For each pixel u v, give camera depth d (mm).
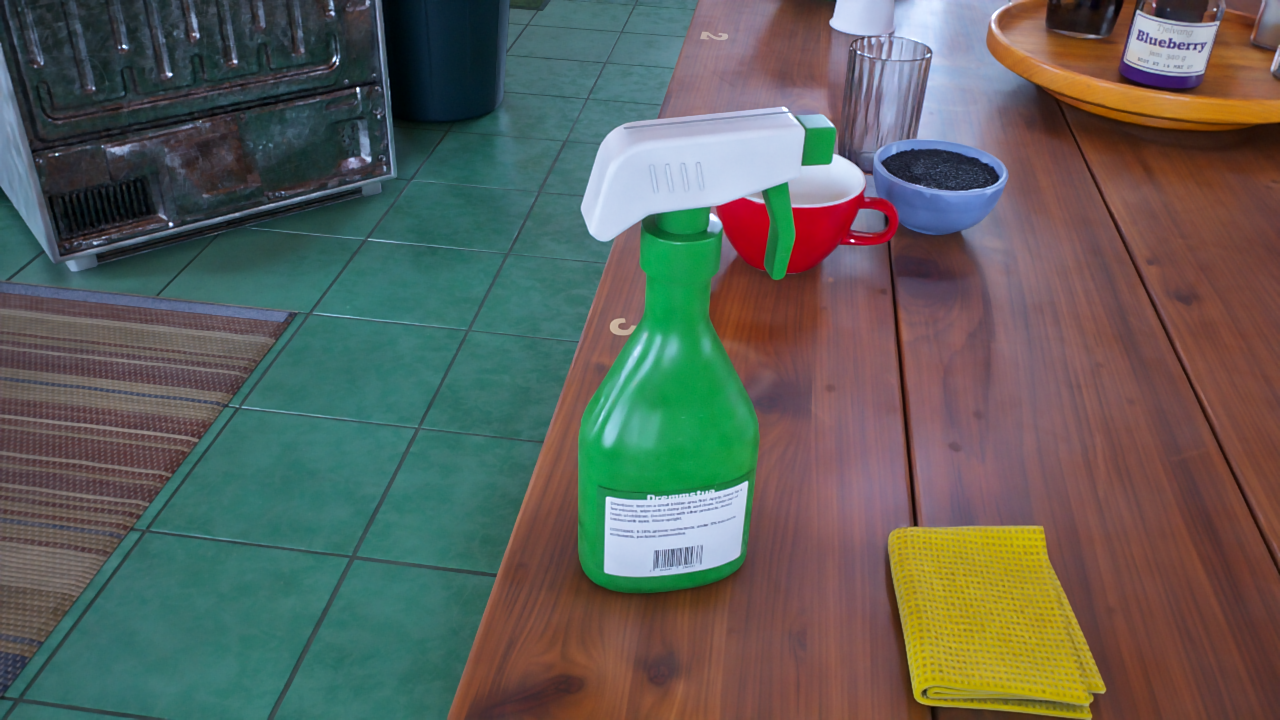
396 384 1994
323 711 1401
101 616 1519
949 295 781
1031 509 594
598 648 504
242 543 1647
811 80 1138
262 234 2449
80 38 2087
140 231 2308
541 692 483
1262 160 1002
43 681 1425
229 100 2305
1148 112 1001
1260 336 749
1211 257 842
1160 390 692
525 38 3629
